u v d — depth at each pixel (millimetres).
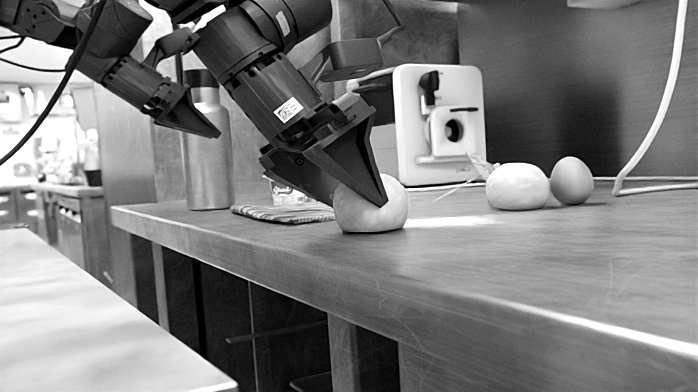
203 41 479
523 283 286
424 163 1143
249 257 518
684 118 1059
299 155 558
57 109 10070
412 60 1514
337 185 562
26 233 1069
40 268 643
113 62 772
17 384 283
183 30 798
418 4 1517
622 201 682
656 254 342
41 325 393
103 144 1816
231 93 501
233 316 1328
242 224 659
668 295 248
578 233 444
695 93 1038
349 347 421
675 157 1080
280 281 462
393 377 432
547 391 236
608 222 499
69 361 313
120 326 379
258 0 485
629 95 1146
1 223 9136
